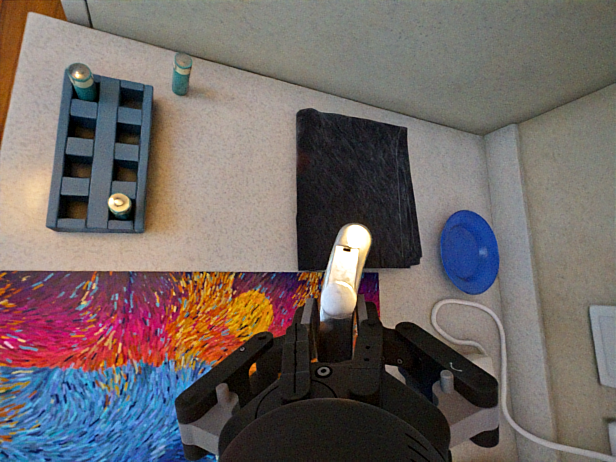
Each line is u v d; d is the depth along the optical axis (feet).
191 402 0.439
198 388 0.466
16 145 0.836
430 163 1.501
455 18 0.942
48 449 0.760
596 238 1.263
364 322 0.598
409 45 1.051
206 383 0.475
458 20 0.949
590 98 1.323
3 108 3.080
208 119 1.073
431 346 0.507
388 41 1.033
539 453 1.340
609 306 1.189
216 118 1.085
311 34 1.002
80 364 0.813
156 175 0.972
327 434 0.266
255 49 1.067
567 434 1.292
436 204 1.471
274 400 0.432
